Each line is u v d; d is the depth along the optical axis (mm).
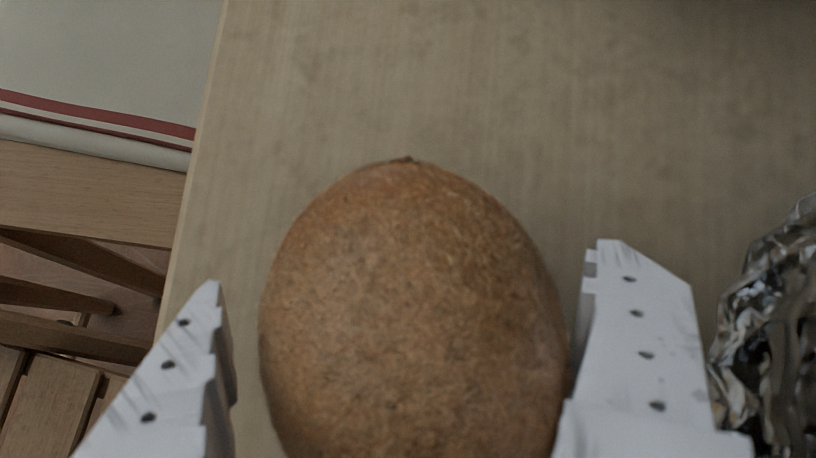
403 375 84
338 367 87
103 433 76
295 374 91
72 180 469
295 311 93
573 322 132
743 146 138
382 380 85
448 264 88
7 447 425
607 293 98
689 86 143
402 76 150
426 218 93
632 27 148
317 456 90
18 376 441
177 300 141
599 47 147
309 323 91
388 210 94
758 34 144
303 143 148
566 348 103
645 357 86
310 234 98
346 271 90
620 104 143
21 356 441
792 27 144
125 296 915
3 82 487
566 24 149
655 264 107
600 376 80
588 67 146
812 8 145
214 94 153
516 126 144
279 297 97
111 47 487
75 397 429
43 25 495
